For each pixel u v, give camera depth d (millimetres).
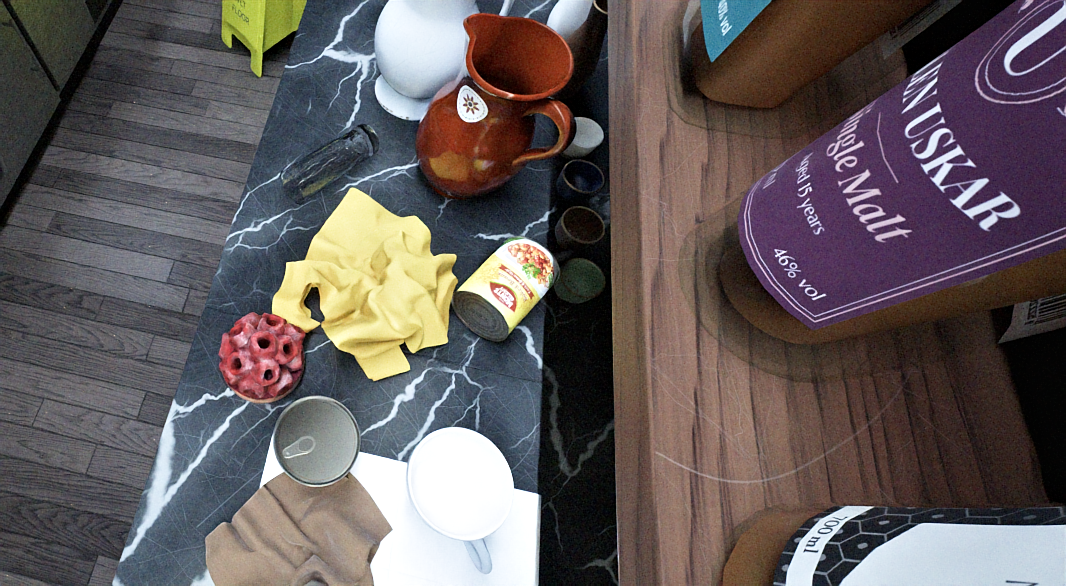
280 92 735
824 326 170
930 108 136
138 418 1450
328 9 806
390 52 625
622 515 202
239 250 630
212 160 1815
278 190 666
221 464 529
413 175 679
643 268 224
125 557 493
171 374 1502
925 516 134
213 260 1655
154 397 1474
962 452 193
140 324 1563
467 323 593
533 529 508
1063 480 190
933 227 136
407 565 494
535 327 594
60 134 1854
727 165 245
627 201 249
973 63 129
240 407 553
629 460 204
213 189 1766
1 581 1285
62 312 1576
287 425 490
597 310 604
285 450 480
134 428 1439
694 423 195
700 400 199
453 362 578
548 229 648
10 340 1538
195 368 569
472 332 591
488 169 564
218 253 1665
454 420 550
